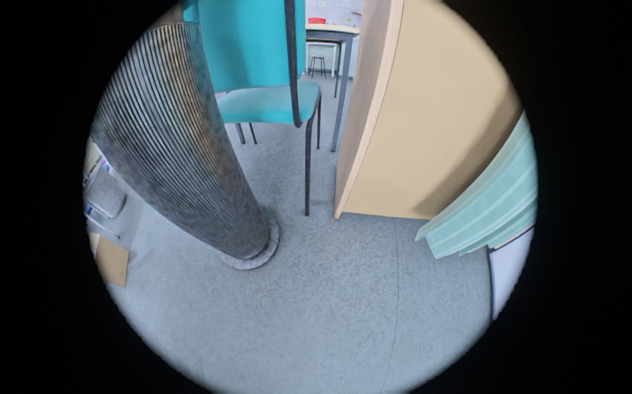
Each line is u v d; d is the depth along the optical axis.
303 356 0.313
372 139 0.324
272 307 0.438
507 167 0.117
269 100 0.425
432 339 0.277
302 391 0.191
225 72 0.257
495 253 0.380
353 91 0.470
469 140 0.238
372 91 0.246
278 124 1.174
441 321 0.324
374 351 0.308
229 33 0.169
